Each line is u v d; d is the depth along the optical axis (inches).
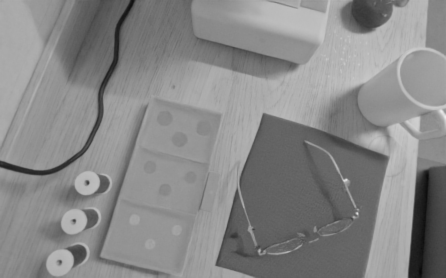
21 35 11.33
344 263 13.49
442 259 27.82
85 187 11.74
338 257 13.54
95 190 11.77
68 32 13.44
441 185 30.27
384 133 15.20
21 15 11.08
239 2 12.87
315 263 13.40
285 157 14.44
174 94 14.72
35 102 12.36
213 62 15.31
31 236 12.67
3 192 11.74
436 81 13.19
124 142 13.96
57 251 11.11
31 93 12.15
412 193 14.58
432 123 48.65
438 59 12.56
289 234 13.60
